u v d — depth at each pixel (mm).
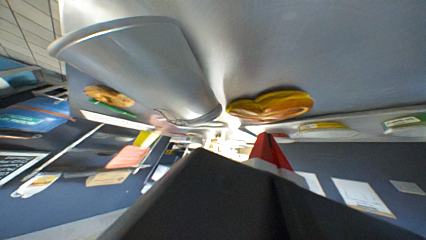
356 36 86
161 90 83
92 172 1169
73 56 56
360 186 879
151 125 499
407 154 889
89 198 1286
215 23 87
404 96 147
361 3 69
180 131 586
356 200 840
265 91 168
